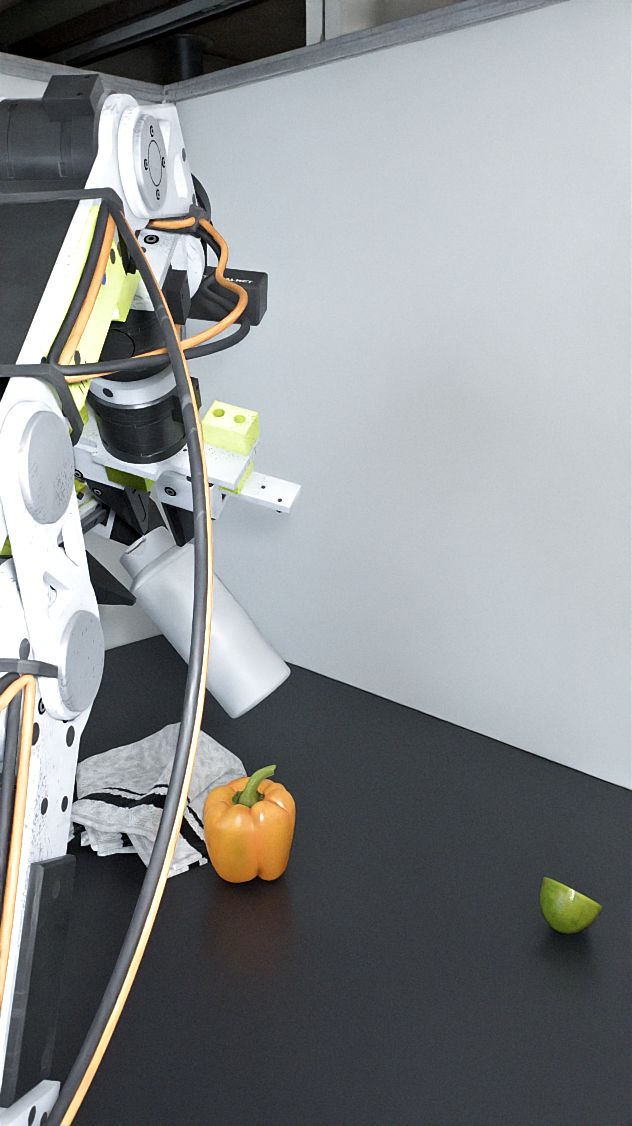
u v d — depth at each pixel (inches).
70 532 14.95
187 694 11.48
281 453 53.40
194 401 13.23
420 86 42.41
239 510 57.03
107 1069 26.39
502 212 40.60
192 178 22.28
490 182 40.75
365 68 44.38
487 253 41.48
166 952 31.05
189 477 23.31
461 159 41.57
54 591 14.87
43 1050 14.74
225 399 56.04
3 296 14.86
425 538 46.97
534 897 33.86
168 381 21.41
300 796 40.83
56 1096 15.12
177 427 22.68
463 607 46.06
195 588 11.84
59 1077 26.15
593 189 37.56
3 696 13.15
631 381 37.85
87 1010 28.56
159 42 104.79
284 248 50.26
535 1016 28.26
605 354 38.43
